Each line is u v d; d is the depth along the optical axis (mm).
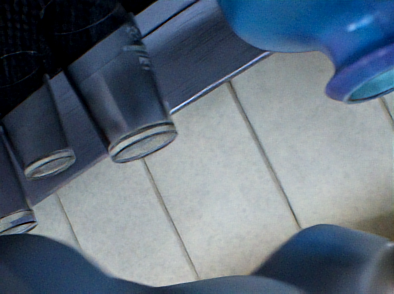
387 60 443
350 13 449
